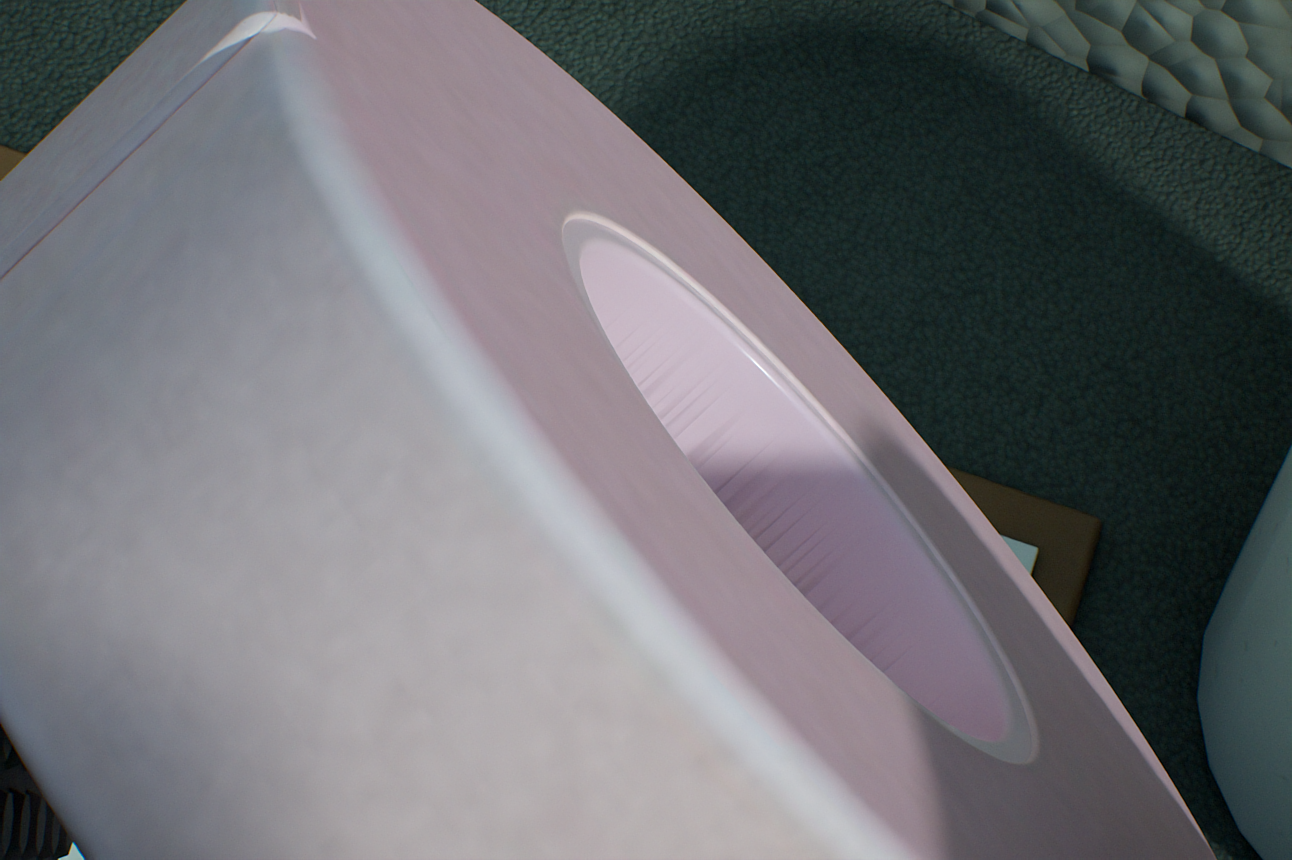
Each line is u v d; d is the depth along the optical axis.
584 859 0.134
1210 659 0.517
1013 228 0.566
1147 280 0.563
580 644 0.133
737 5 0.583
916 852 0.136
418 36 0.166
